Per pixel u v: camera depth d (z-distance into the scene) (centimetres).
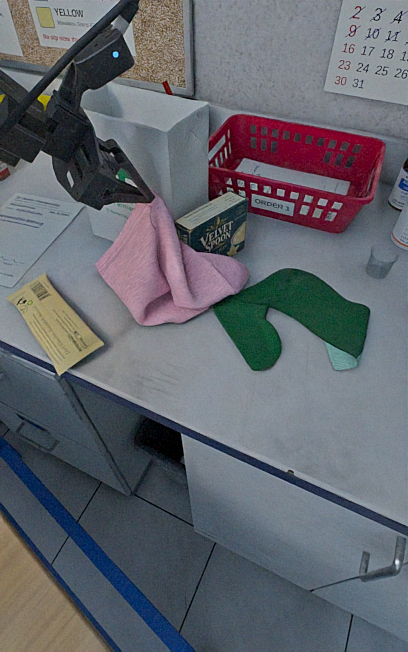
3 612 29.0
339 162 71.2
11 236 60.8
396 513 34.7
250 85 69.9
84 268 55.9
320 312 49.8
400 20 53.7
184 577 105.5
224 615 100.0
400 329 48.3
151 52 72.1
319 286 52.8
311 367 44.8
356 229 61.4
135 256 46.6
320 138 69.6
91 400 72.1
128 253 49.2
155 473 123.9
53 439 100.8
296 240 59.7
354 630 97.6
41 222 63.1
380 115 64.1
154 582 104.8
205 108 45.2
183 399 42.3
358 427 40.1
